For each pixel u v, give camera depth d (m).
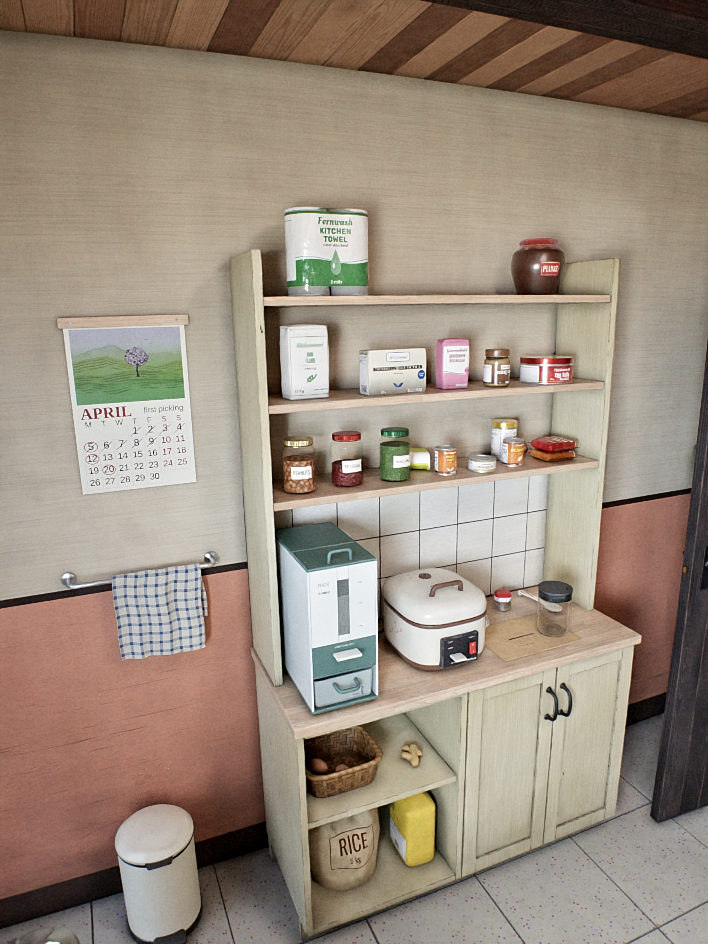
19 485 1.675
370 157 1.844
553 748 2.023
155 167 1.635
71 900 1.990
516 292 2.131
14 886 1.907
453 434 2.157
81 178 1.576
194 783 2.068
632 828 2.266
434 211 1.956
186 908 1.879
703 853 2.143
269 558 1.714
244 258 1.591
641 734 2.782
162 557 1.866
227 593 1.969
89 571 1.794
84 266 1.622
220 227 1.729
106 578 1.816
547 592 2.002
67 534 1.749
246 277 1.593
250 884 2.078
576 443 2.186
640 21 1.317
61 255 1.597
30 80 1.488
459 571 2.282
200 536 1.896
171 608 1.831
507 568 2.365
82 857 1.973
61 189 1.564
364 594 1.639
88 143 1.564
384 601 1.991
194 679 1.988
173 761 2.022
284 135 1.739
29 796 1.865
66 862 1.956
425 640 1.827
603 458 2.094
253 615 1.971
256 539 1.812
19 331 1.597
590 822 2.183
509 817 2.028
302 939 1.877
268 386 1.877
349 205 1.851
